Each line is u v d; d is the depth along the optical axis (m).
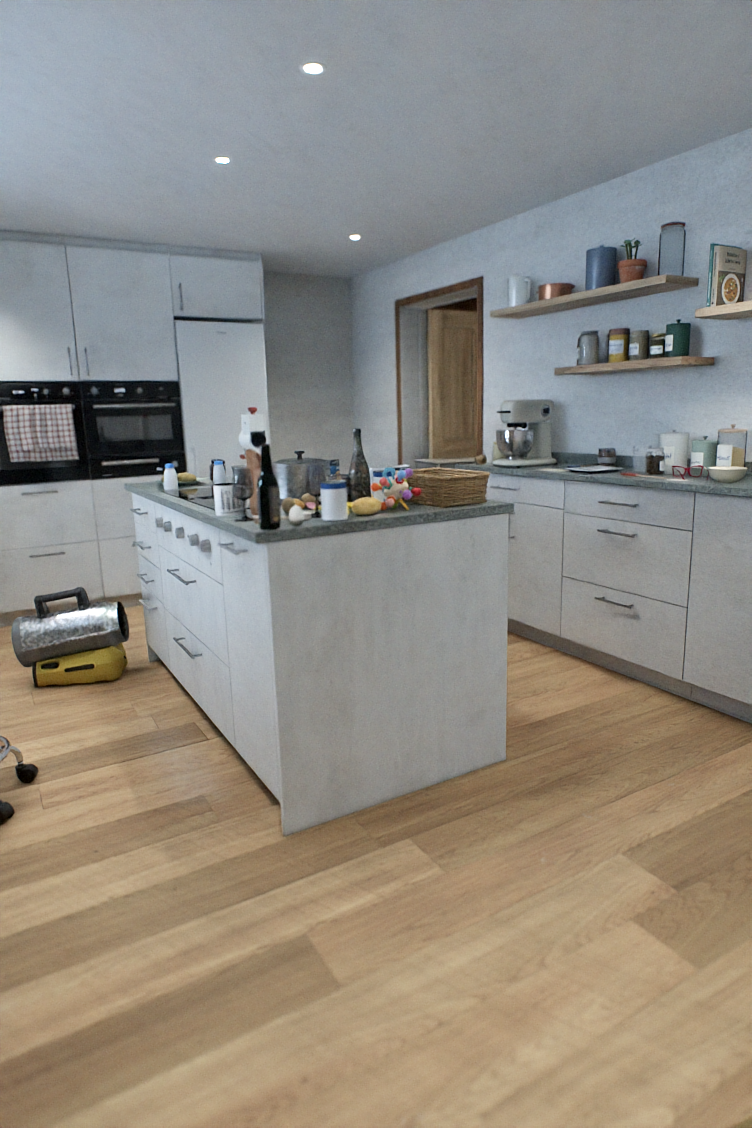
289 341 5.445
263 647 2.008
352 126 2.627
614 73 2.257
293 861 1.948
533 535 3.546
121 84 2.238
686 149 2.953
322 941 1.649
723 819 2.085
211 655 2.510
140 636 4.000
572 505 3.287
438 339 5.191
